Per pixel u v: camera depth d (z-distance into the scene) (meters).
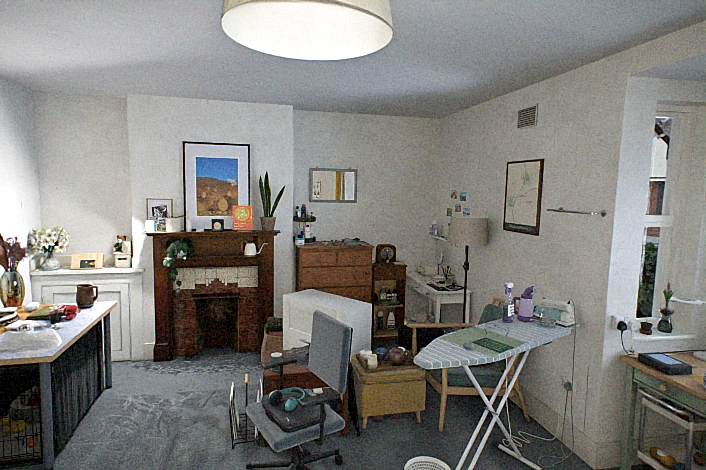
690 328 2.801
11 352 2.552
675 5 1.922
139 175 4.068
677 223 2.819
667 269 2.875
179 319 4.285
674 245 2.839
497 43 2.405
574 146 2.885
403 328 3.875
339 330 2.446
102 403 3.409
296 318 3.762
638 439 2.790
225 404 3.406
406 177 4.927
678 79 2.563
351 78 3.210
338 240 4.825
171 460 2.721
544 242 3.178
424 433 3.059
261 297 4.349
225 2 0.856
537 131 3.253
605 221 2.638
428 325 3.613
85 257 4.099
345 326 2.420
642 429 2.637
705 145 2.702
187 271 4.252
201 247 4.255
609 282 2.622
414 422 3.197
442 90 3.544
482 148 4.023
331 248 4.343
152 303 4.221
